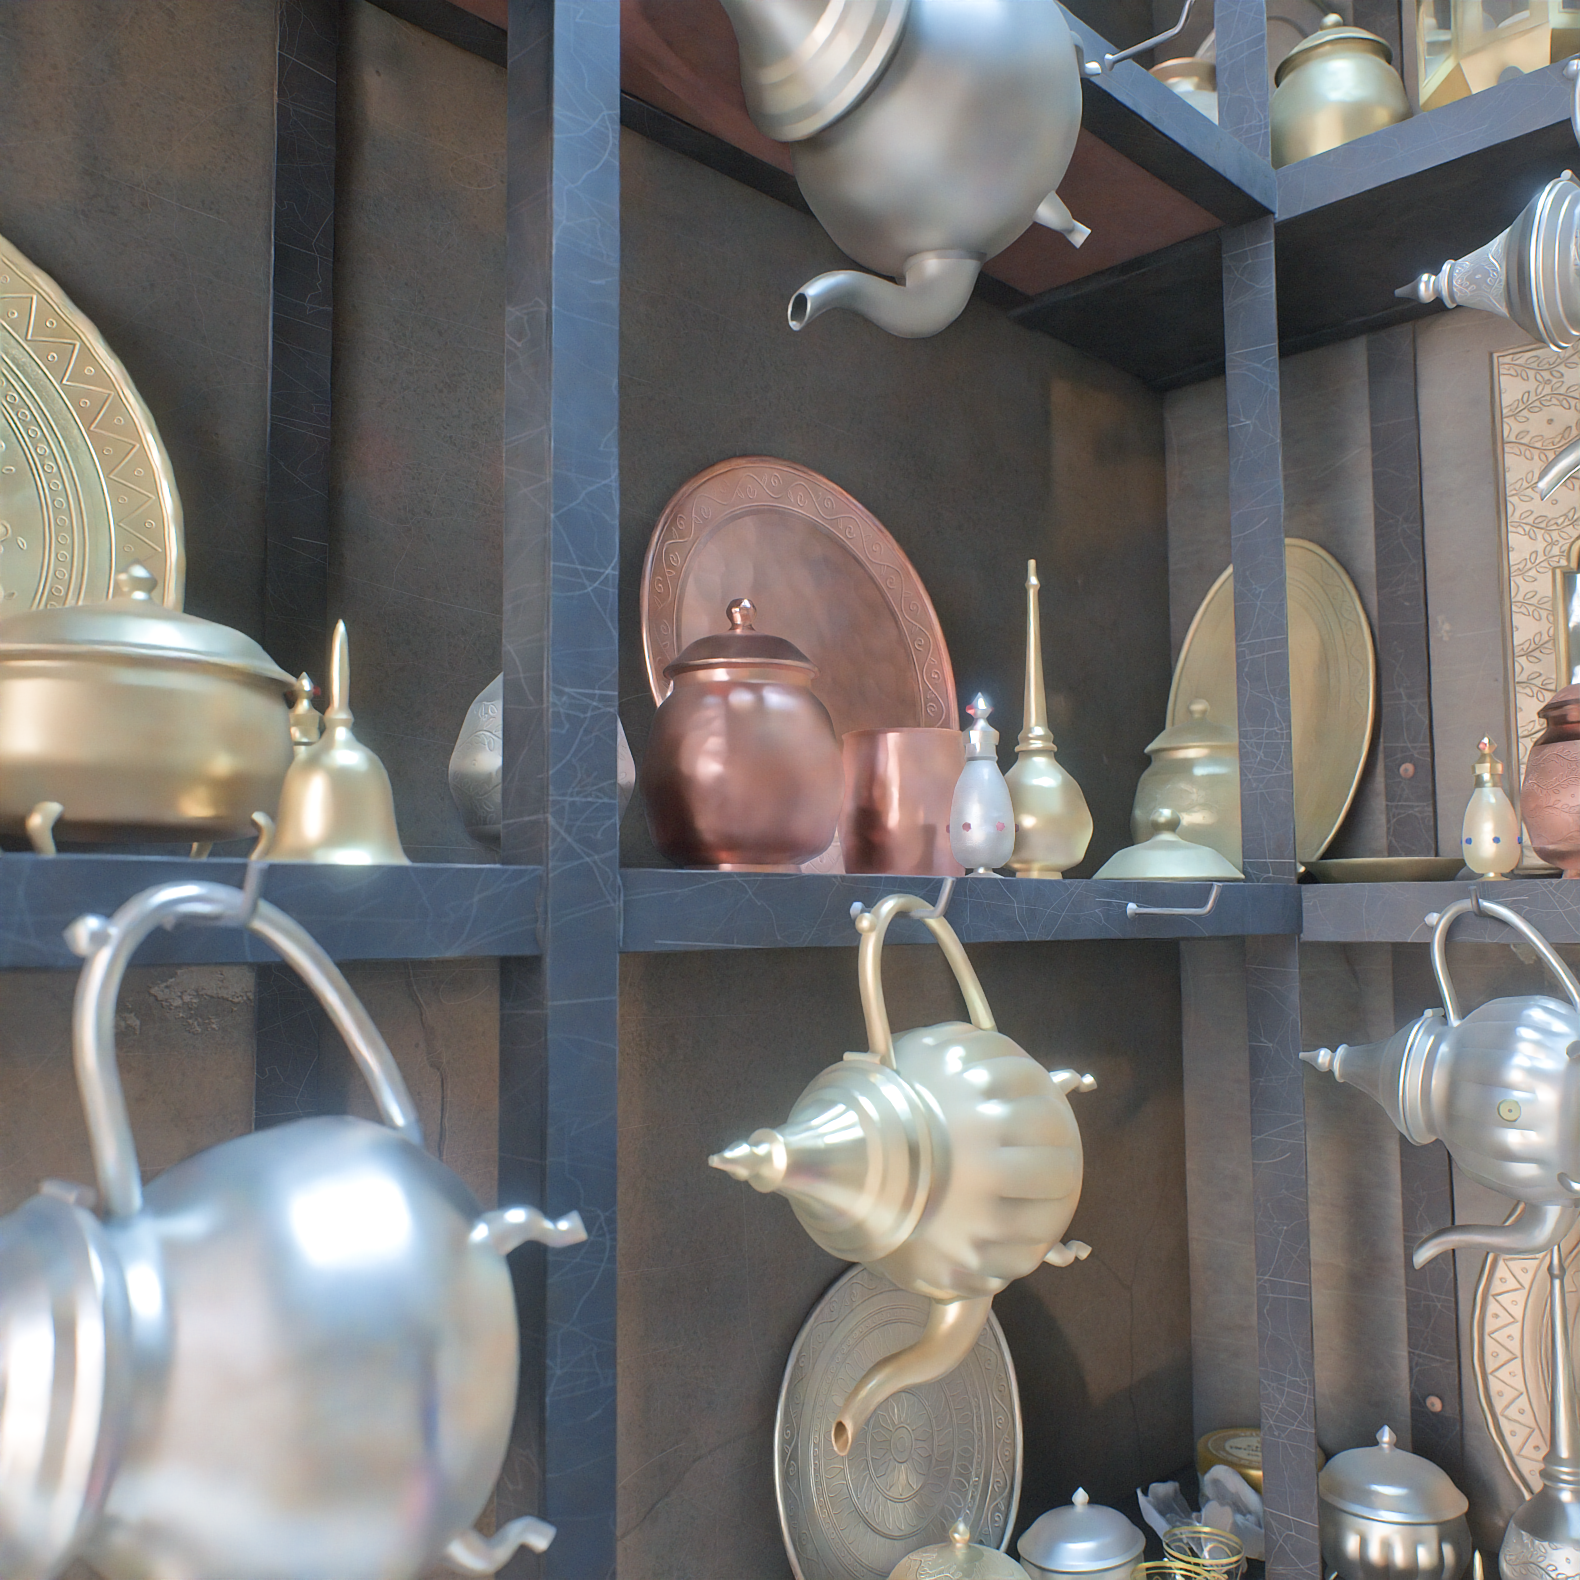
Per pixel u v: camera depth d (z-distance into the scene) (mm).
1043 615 1093
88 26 616
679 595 816
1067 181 890
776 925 570
